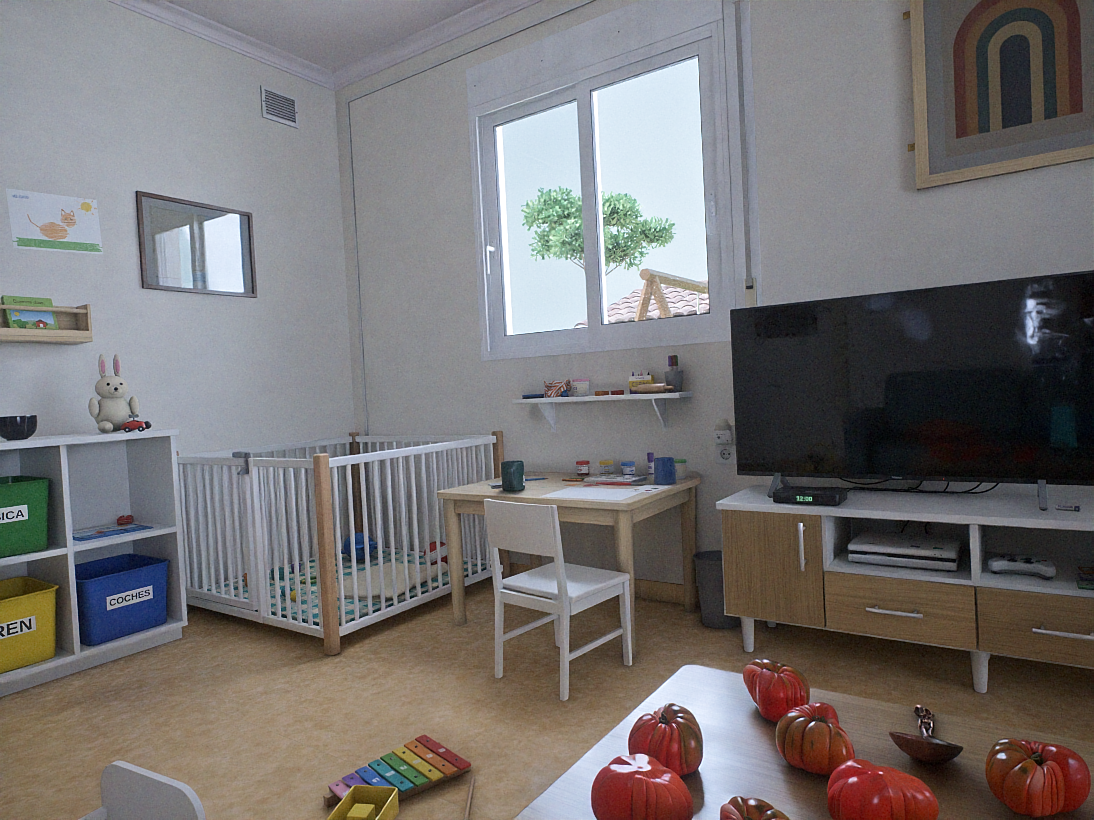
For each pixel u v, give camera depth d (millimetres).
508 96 3040
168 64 2957
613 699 1908
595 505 2181
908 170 2188
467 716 1852
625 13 2705
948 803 698
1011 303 1888
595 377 2870
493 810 1432
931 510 1873
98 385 2556
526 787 1508
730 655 2169
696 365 2619
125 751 1758
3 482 2395
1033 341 1865
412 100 3368
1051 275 1836
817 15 2316
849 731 848
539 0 2919
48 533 2347
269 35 3208
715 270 2566
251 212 3260
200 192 3058
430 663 2229
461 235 3238
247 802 1506
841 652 2148
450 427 3338
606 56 2761
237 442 3171
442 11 3081
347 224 3677
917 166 2154
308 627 2408
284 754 1702
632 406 2780
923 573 1889
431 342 3380
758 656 2150
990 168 2050
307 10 3018
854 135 2271
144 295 2850
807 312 2189
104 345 2721
